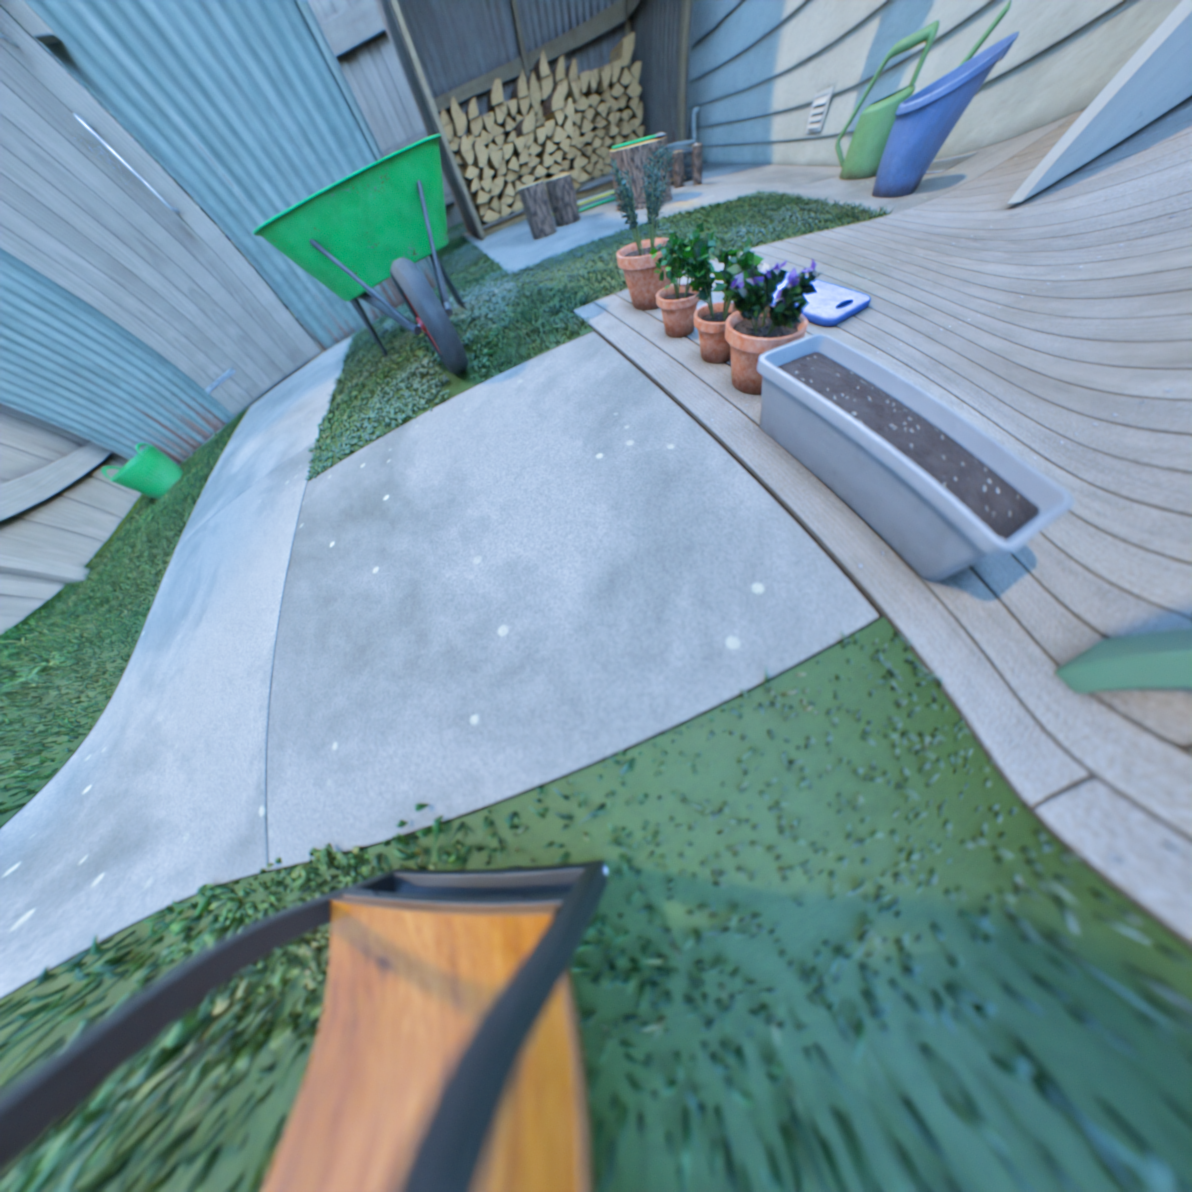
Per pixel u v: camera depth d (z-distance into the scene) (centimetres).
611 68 205.9
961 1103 20.9
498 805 42.3
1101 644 30.4
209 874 44.7
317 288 162.4
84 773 65.4
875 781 32.8
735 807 36.1
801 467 56.3
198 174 112.9
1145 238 64.1
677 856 35.1
